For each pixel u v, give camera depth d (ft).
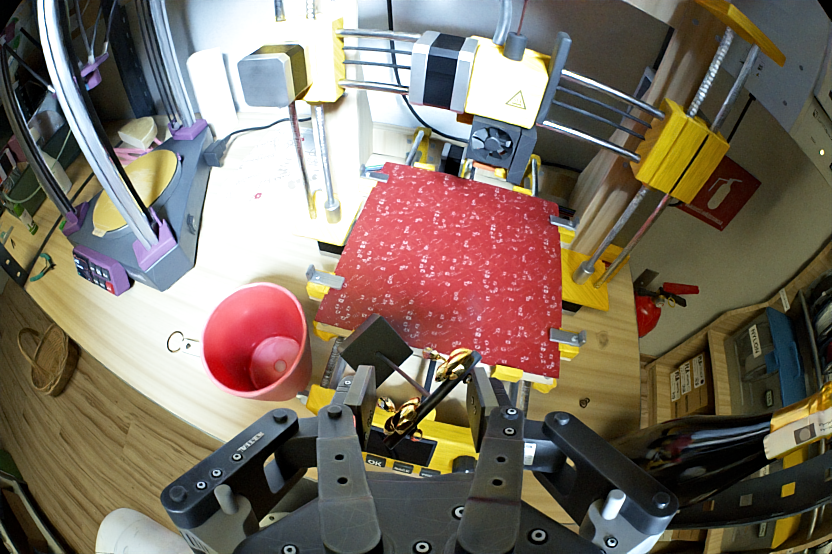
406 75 1.714
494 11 1.267
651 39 1.078
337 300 0.937
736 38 0.684
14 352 2.597
